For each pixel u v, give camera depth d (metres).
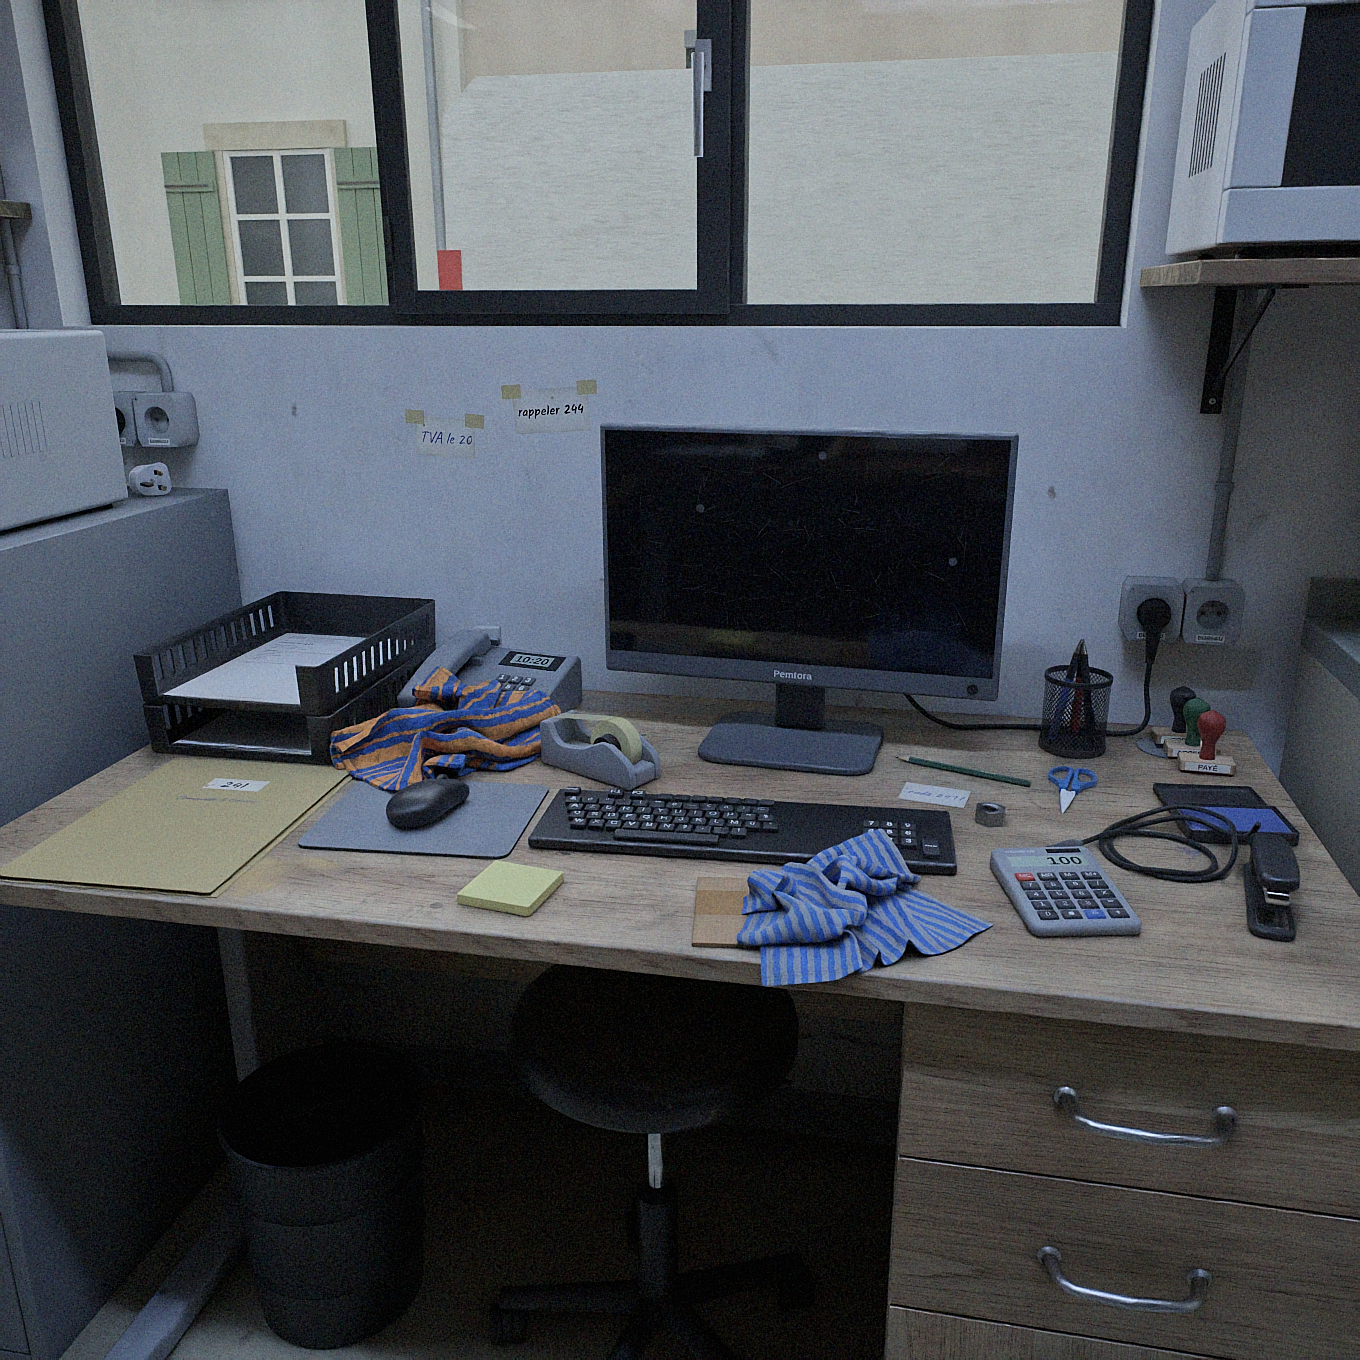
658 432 1.446
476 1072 2.022
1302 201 1.103
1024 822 1.305
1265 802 1.333
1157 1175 1.040
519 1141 1.913
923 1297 1.129
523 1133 1.932
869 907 1.112
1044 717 1.505
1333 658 1.405
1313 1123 0.995
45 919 1.453
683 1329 1.443
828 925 1.036
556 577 1.733
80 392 1.530
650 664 1.541
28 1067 1.440
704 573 1.484
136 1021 1.637
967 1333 1.132
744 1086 1.243
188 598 1.694
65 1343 1.537
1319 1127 0.995
